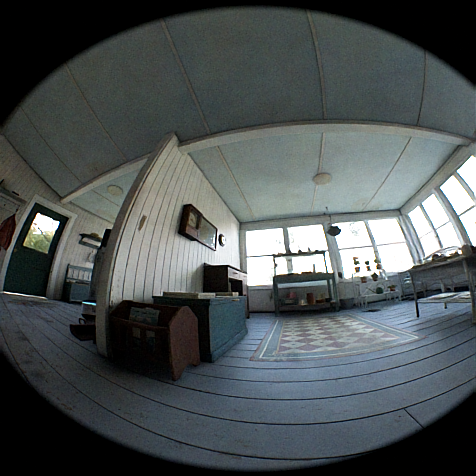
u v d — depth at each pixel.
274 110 1.256
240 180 2.359
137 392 0.305
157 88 0.930
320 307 2.771
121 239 0.867
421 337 0.601
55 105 0.657
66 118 0.887
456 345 0.345
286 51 0.655
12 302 0.680
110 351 0.557
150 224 1.146
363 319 1.466
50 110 0.679
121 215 0.921
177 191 1.539
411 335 0.686
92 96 0.782
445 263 0.770
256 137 1.482
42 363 0.215
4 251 0.956
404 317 1.144
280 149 1.771
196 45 0.562
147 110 1.137
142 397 0.284
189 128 1.413
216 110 1.248
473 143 0.871
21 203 1.242
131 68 0.643
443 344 0.415
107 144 1.406
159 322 0.690
